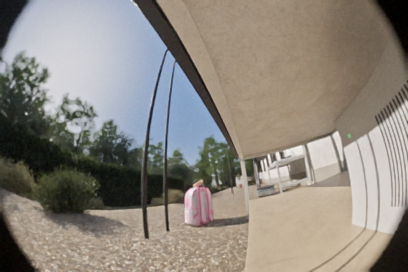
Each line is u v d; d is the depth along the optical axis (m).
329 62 0.231
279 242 0.209
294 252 0.135
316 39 0.179
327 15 0.098
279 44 0.228
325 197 0.382
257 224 0.407
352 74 0.230
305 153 1.873
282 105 0.481
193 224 1.038
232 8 0.161
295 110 0.520
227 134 0.675
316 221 0.221
